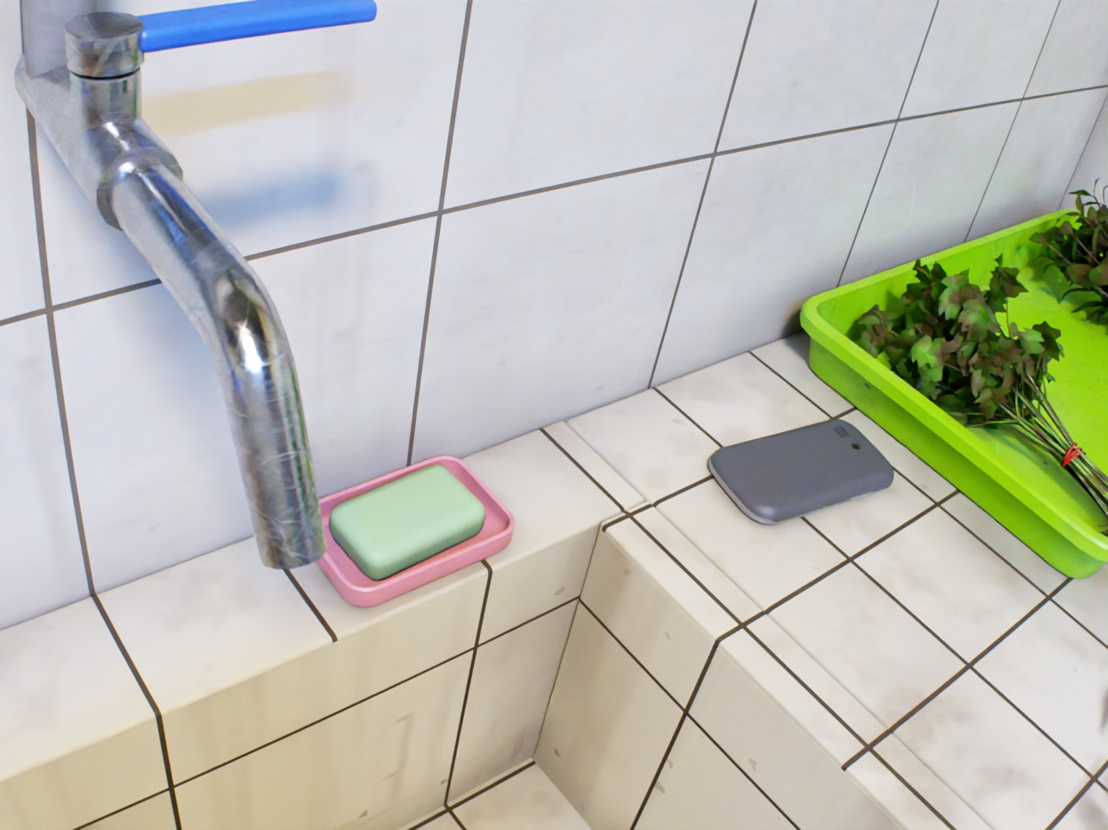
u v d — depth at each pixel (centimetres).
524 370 66.8
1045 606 65.9
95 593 54.6
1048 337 74.0
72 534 51.2
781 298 81.7
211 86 42.1
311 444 58.7
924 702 58.3
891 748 55.5
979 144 88.1
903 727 56.7
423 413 63.2
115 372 47.4
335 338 55.2
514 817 77.0
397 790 70.6
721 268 74.0
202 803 56.6
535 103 54.1
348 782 65.6
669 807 68.3
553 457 69.2
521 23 50.3
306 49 43.9
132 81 29.8
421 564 59.8
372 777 67.2
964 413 76.4
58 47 32.3
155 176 28.6
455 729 70.3
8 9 34.7
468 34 48.8
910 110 77.6
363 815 69.8
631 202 63.7
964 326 73.8
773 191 72.4
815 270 82.5
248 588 56.7
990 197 95.8
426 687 64.4
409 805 73.2
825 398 79.4
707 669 61.2
